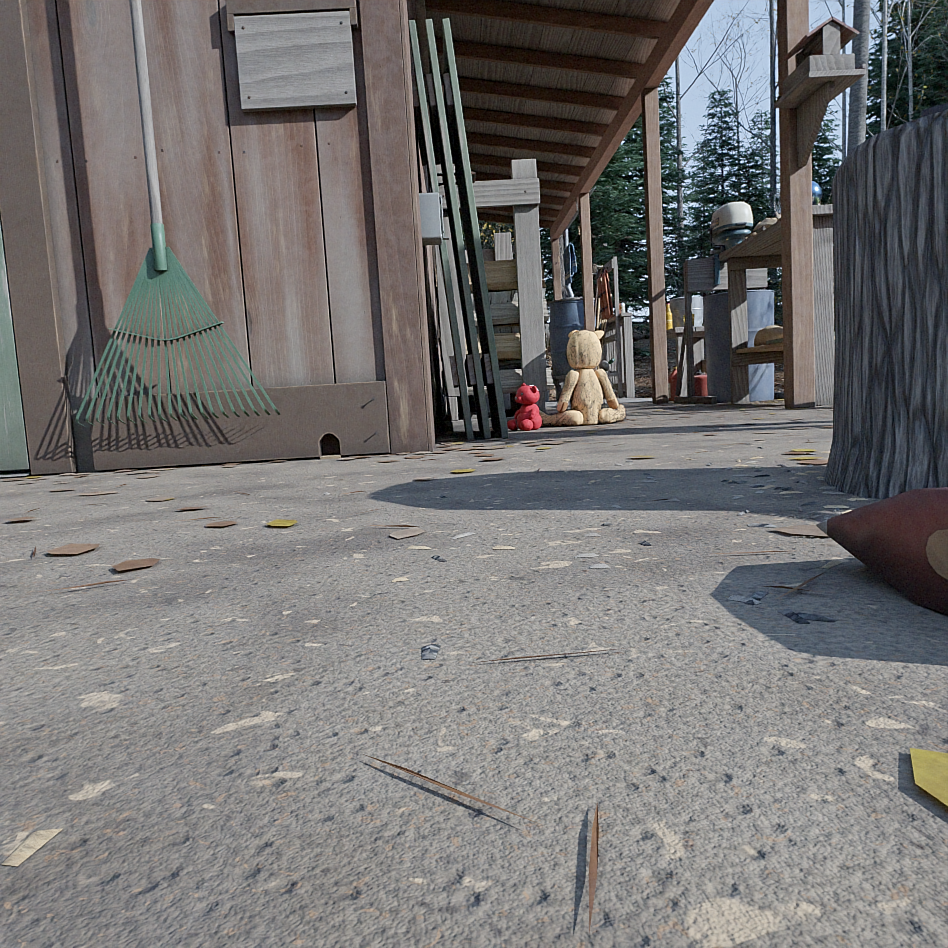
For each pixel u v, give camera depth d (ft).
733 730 0.940
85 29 5.800
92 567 2.209
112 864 0.736
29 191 5.807
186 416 5.975
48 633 1.550
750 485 3.068
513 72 18.268
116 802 0.854
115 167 5.903
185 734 1.024
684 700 1.037
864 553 1.533
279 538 2.509
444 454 5.766
